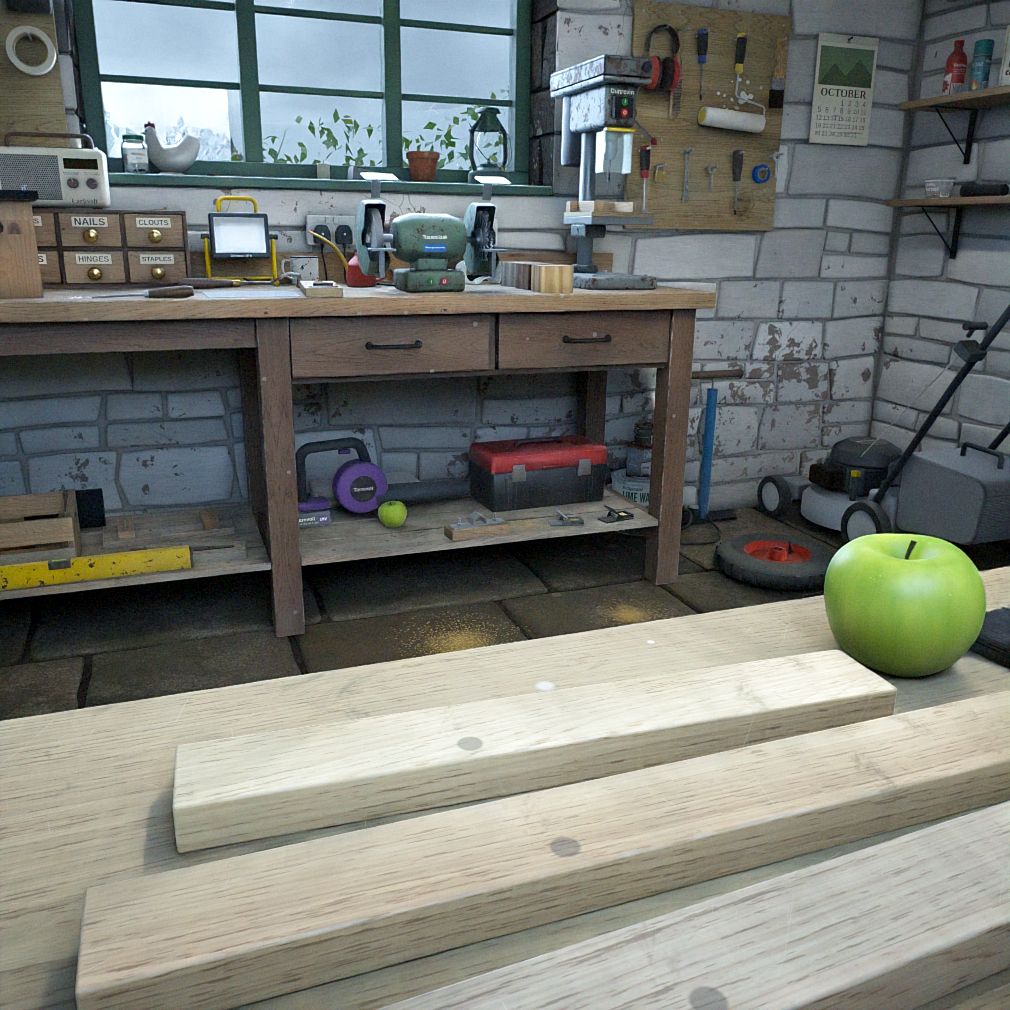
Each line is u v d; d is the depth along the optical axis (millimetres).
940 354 3359
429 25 2930
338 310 2192
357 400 2948
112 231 2387
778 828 351
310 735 401
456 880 313
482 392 3092
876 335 3613
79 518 2542
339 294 2194
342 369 2274
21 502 2380
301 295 2227
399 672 507
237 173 2822
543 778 400
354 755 387
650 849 331
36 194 1980
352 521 2687
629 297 2455
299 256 2613
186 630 2437
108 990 269
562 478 2831
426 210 2858
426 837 335
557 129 2940
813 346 3525
